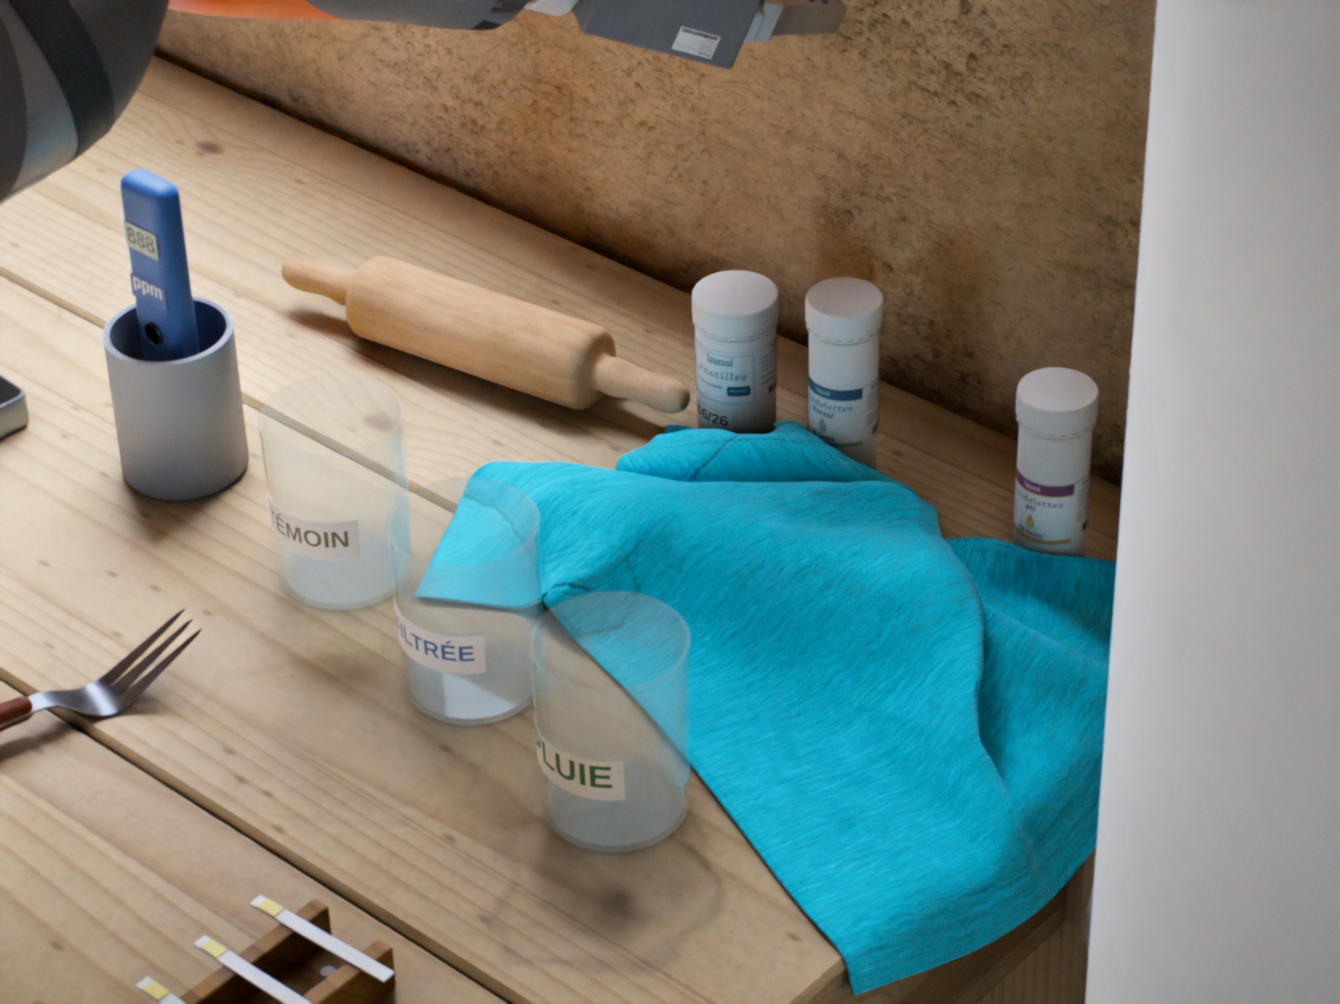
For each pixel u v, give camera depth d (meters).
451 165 1.715
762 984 1.206
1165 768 0.755
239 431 1.475
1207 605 0.711
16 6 1.136
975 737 1.283
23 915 1.246
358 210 1.689
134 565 1.433
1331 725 0.663
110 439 1.516
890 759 1.306
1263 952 0.716
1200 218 0.679
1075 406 1.346
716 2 1.369
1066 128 1.412
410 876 1.259
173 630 1.393
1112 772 0.825
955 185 1.477
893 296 1.530
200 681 1.363
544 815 1.288
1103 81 1.390
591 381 1.512
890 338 1.544
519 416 1.526
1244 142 0.647
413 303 1.543
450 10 1.339
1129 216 1.409
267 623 1.396
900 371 1.550
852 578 1.345
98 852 1.275
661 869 1.260
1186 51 0.684
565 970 1.214
